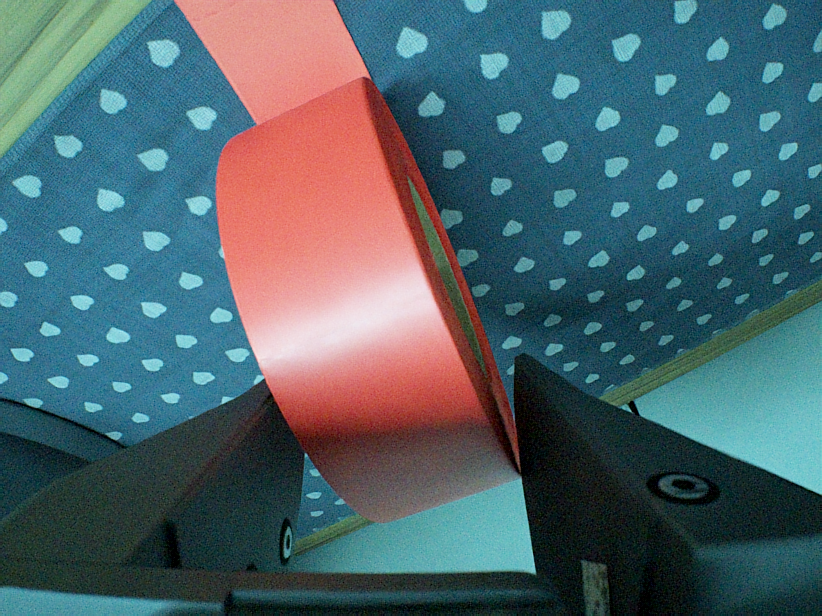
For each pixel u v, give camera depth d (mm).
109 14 129
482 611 51
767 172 203
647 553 65
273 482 103
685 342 275
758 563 56
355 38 144
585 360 269
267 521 99
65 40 131
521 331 244
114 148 152
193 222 175
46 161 151
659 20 153
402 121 164
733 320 269
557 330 248
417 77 155
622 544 72
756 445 272
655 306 249
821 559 56
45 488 69
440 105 162
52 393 219
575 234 209
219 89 147
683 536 59
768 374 283
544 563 107
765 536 57
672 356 282
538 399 110
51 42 130
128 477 73
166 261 184
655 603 64
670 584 61
